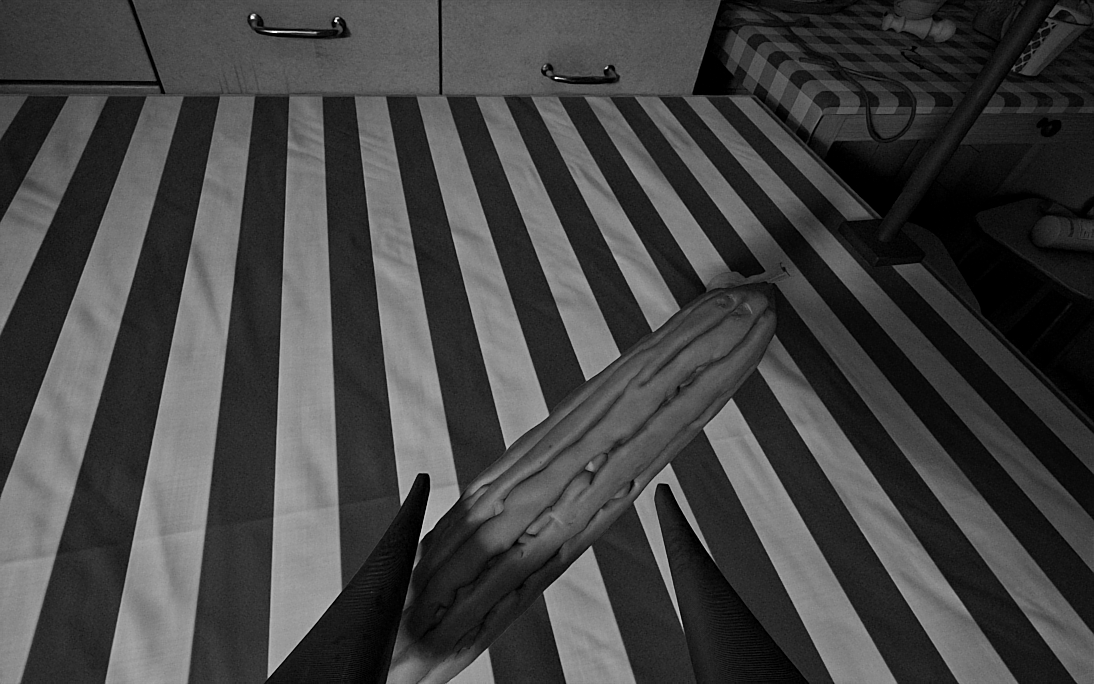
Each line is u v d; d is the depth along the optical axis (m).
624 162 0.637
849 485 0.389
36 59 0.685
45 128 0.546
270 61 0.749
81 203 0.482
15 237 0.447
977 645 0.328
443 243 0.506
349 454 0.359
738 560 0.344
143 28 0.689
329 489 0.342
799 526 0.364
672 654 0.304
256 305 0.431
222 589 0.298
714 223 0.579
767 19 1.052
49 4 0.651
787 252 0.561
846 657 0.314
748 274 0.530
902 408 0.442
